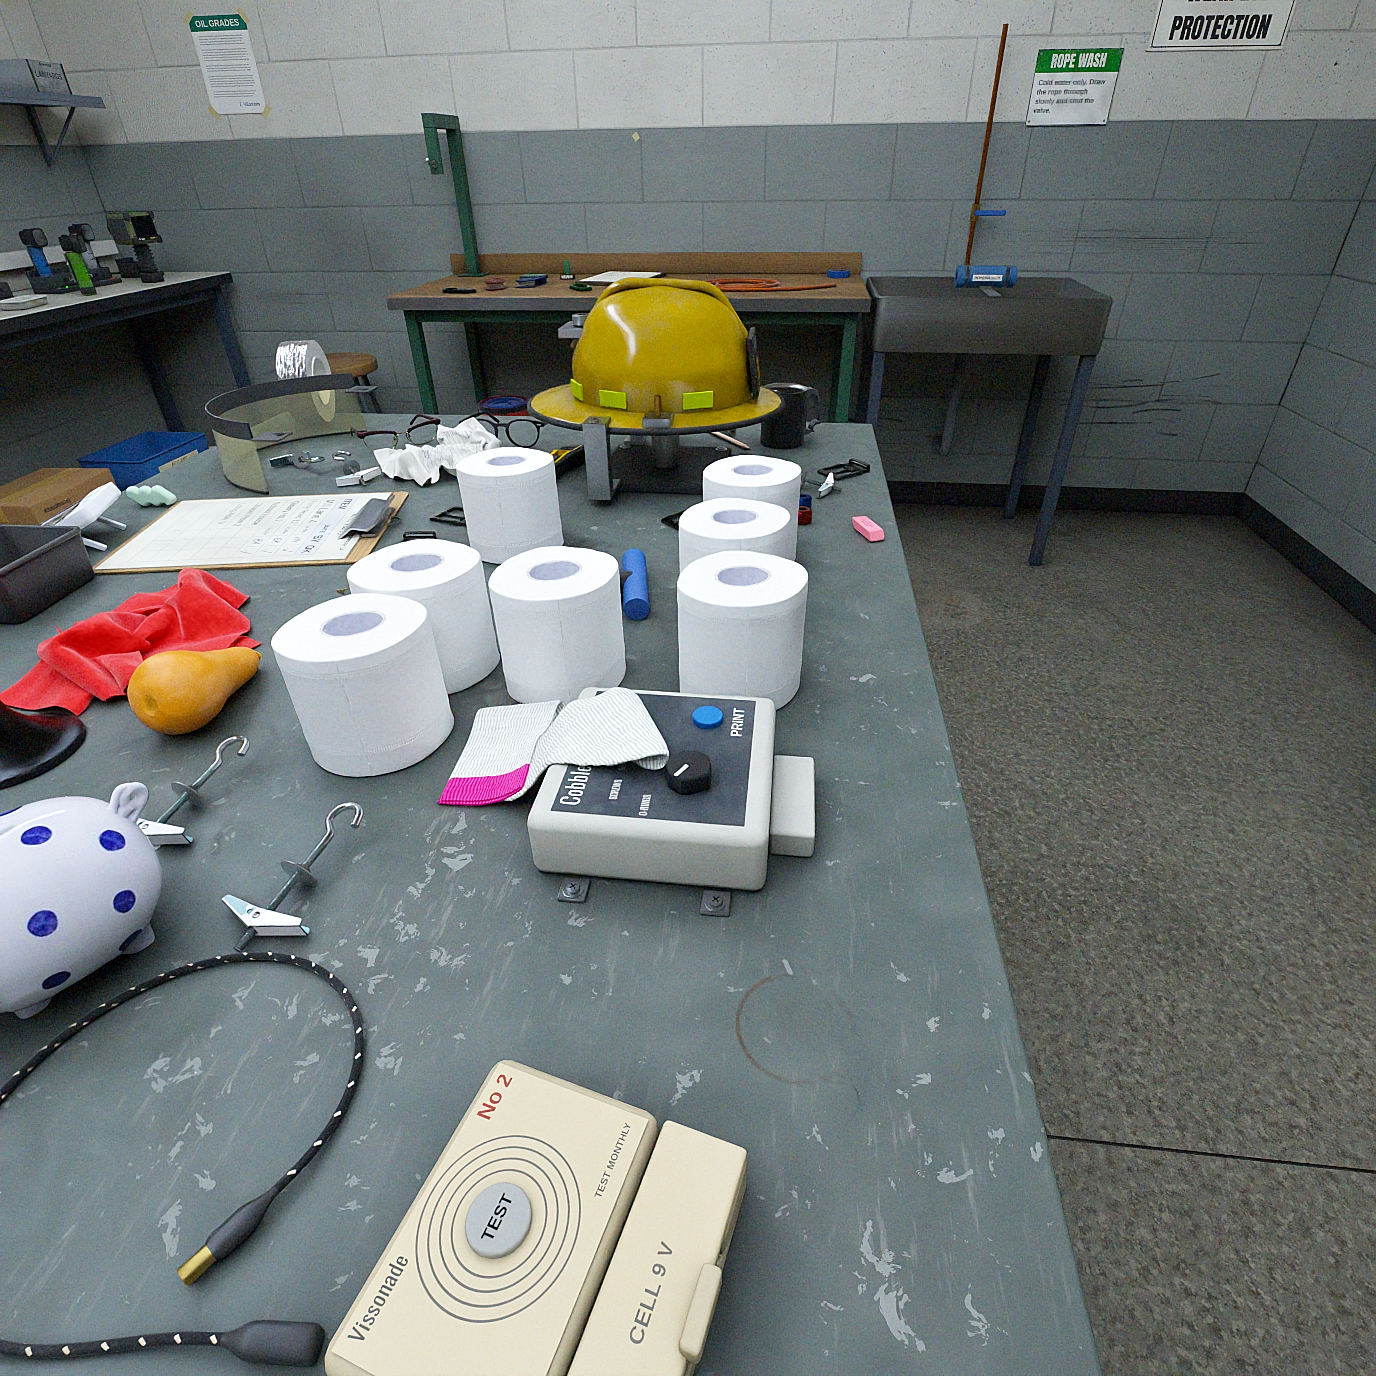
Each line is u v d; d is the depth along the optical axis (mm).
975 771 1850
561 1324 274
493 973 436
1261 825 1687
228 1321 304
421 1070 390
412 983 432
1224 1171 1112
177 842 516
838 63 2482
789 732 616
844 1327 301
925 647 720
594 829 465
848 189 2672
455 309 2491
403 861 507
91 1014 412
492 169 2773
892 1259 319
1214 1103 1193
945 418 3062
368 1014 416
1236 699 2077
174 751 606
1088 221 2634
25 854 384
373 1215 335
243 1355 287
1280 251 2610
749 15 2441
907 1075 384
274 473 1154
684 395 969
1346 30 2280
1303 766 1846
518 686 641
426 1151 357
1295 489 2766
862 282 2607
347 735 553
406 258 2978
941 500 3246
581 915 469
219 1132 365
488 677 687
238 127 2795
